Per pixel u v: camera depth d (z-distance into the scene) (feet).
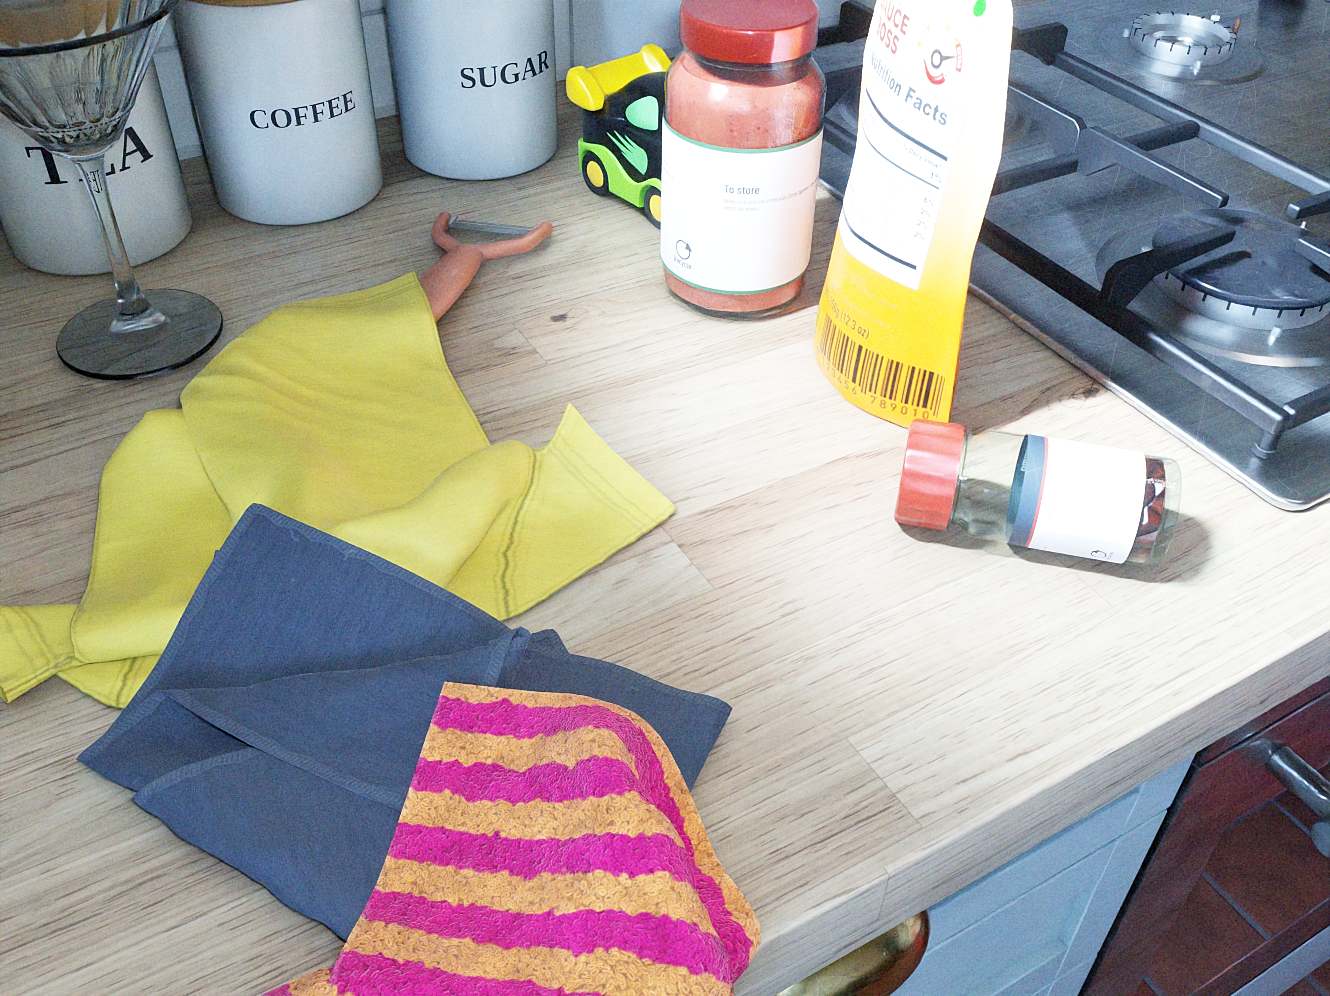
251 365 1.809
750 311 2.076
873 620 1.543
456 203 2.342
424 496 1.529
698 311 2.072
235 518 1.603
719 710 1.393
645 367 1.946
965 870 1.377
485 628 1.468
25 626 1.454
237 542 1.452
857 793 1.347
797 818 1.321
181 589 1.497
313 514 1.525
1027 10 3.145
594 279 2.143
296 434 1.707
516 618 1.533
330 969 1.140
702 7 1.810
